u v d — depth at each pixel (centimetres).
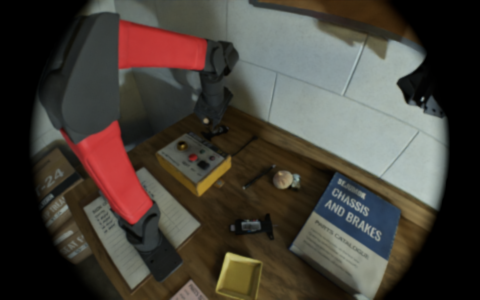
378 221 44.3
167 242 41.9
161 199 51.0
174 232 44.7
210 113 50.3
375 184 50.5
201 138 61.0
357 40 37.5
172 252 40.4
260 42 52.8
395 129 42.1
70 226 81.4
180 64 29.2
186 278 38.0
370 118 44.9
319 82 48.6
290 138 62.0
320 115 53.8
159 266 38.1
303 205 52.0
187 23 65.9
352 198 49.2
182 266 39.7
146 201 32.5
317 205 47.6
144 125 148.8
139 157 62.1
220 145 67.8
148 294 35.0
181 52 28.3
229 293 35.4
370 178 50.8
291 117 60.7
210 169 52.1
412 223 47.5
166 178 56.6
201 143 59.3
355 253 38.8
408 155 42.9
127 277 36.5
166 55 26.0
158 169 58.9
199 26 63.3
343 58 41.5
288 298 35.9
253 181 56.3
